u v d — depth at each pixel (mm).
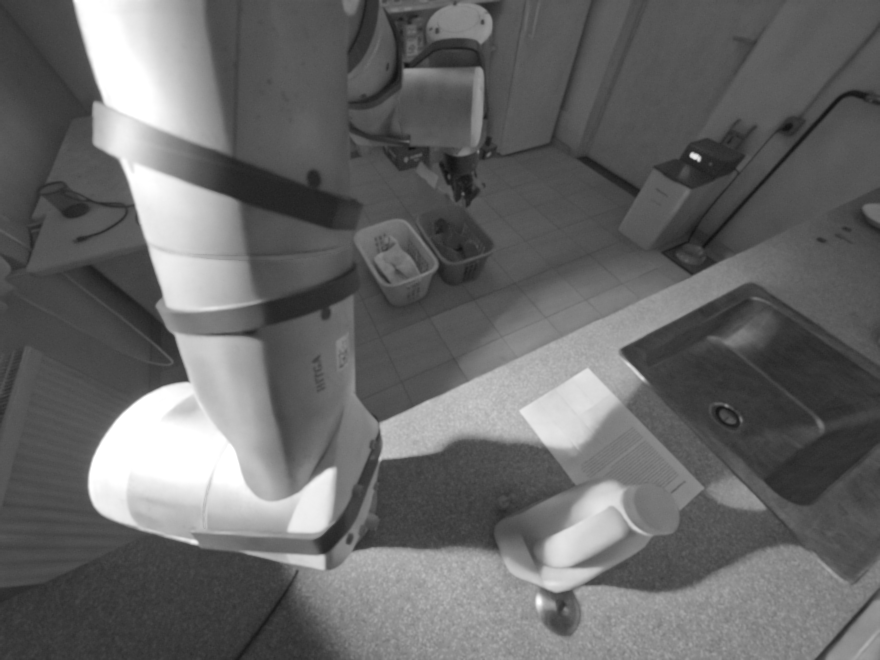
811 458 731
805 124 1715
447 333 1895
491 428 658
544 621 480
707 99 2150
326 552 211
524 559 398
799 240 1011
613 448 634
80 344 1309
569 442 641
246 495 215
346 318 198
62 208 1138
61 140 1712
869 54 1466
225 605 495
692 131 2290
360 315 1976
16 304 1112
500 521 548
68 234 1078
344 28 145
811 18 1573
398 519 563
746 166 1994
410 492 588
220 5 106
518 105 2761
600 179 2903
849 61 1520
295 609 493
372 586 509
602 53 2524
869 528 553
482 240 2071
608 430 655
